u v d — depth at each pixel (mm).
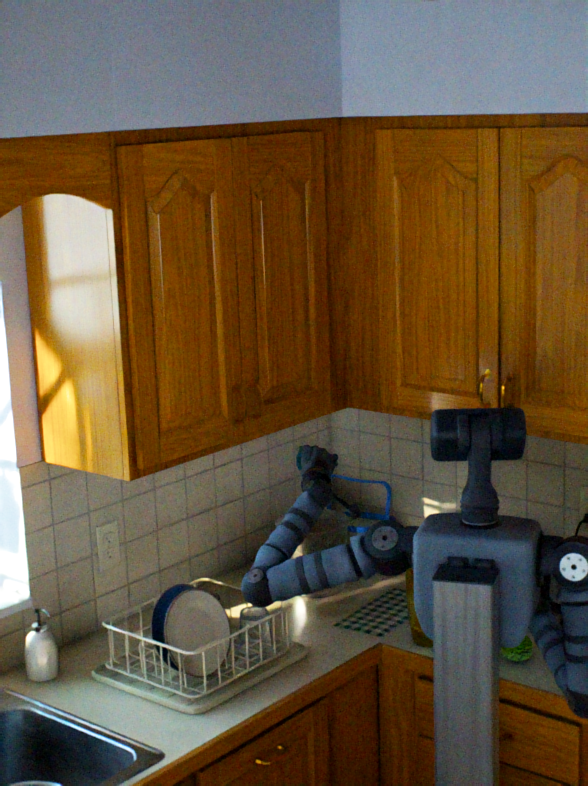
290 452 3750
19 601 3022
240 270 3026
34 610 2950
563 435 3053
